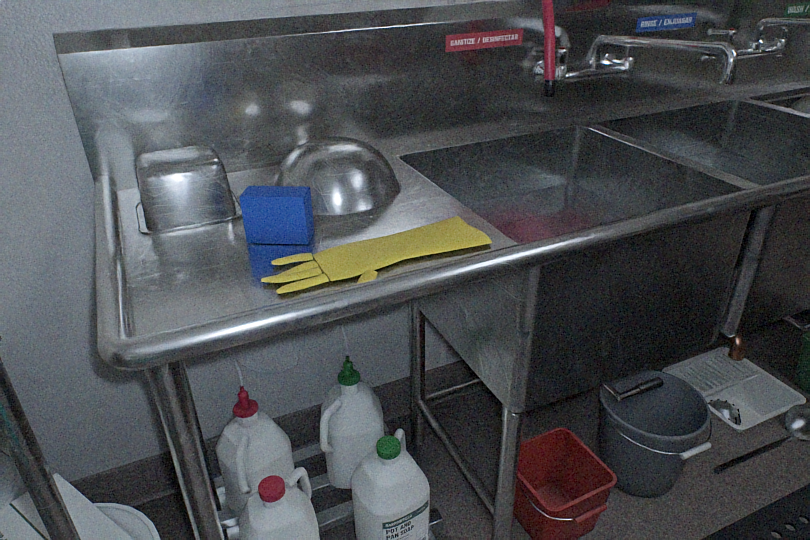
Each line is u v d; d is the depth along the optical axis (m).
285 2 1.190
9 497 1.149
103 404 1.421
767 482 1.598
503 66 1.381
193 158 1.004
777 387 1.946
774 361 2.038
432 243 0.912
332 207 1.035
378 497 1.185
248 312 0.711
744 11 1.613
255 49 1.140
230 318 0.702
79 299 1.285
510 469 1.177
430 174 1.359
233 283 0.839
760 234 1.145
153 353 0.664
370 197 1.054
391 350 1.727
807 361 1.865
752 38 1.592
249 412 1.282
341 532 1.490
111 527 0.965
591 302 1.012
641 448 1.459
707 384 1.947
